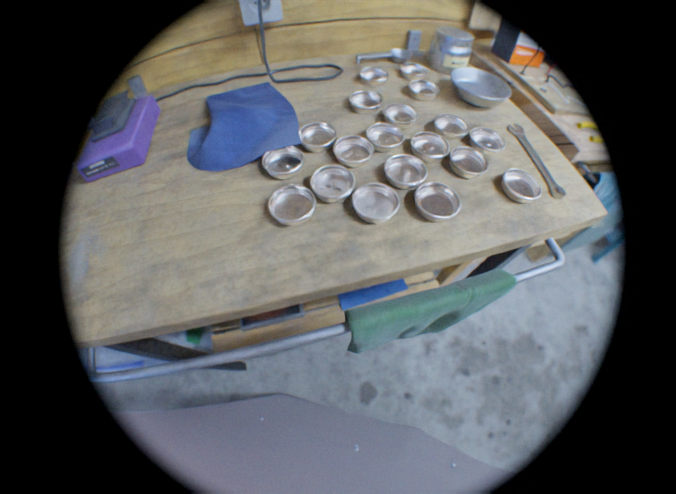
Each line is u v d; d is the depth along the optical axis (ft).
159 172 1.147
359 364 3.368
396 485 0.856
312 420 1.881
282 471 0.760
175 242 0.953
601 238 4.409
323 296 0.936
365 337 0.998
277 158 1.173
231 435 0.971
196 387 3.172
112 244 0.947
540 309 3.723
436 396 3.162
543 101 1.384
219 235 0.970
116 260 0.911
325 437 1.429
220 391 3.163
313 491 0.663
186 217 1.013
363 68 1.645
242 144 1.199
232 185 1.098
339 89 1.495
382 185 1.043
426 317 1.015
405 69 1.634
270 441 1.059
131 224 0.997
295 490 0.639
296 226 0.992
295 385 3.230
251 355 0.911
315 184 1.093
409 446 1.703
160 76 1.543
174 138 1.276
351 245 0.952
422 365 3.359
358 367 3.349
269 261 0.916
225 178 1.119
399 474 1.005
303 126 1.225
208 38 1.445
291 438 1.210
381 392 3.196
